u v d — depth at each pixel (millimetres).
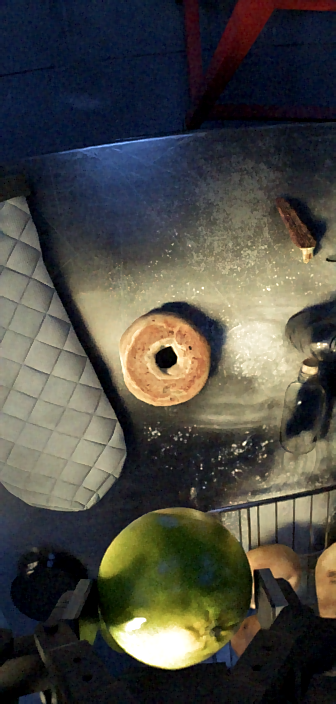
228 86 1121
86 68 1064
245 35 540
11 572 450
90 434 387
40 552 447
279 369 420
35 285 350
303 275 400
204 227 377
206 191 369
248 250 388
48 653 110
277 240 388
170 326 367
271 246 389
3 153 1099
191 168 362
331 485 437
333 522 484
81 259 372
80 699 87
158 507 447
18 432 375
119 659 506
